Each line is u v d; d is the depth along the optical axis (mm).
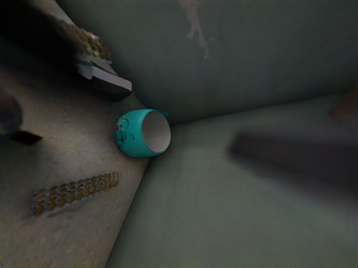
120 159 213
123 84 173
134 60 206
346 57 137
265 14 123
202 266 123
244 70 177
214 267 118
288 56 149
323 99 179
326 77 160
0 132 85
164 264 140
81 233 147
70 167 143
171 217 174
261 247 111
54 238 124
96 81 157
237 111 255
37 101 122
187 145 268
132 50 191
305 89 180
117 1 142
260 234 117
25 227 107
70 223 138
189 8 132
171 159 263
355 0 103
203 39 155
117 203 199
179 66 196
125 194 216
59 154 134
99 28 173
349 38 124
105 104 195
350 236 92
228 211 144
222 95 227
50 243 121
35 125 119
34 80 121
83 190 146
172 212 179
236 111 256
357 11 108
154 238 166
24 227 107
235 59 167
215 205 156
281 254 103
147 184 248
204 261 125
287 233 109
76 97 156
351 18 112
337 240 94
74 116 152
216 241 131
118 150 210
